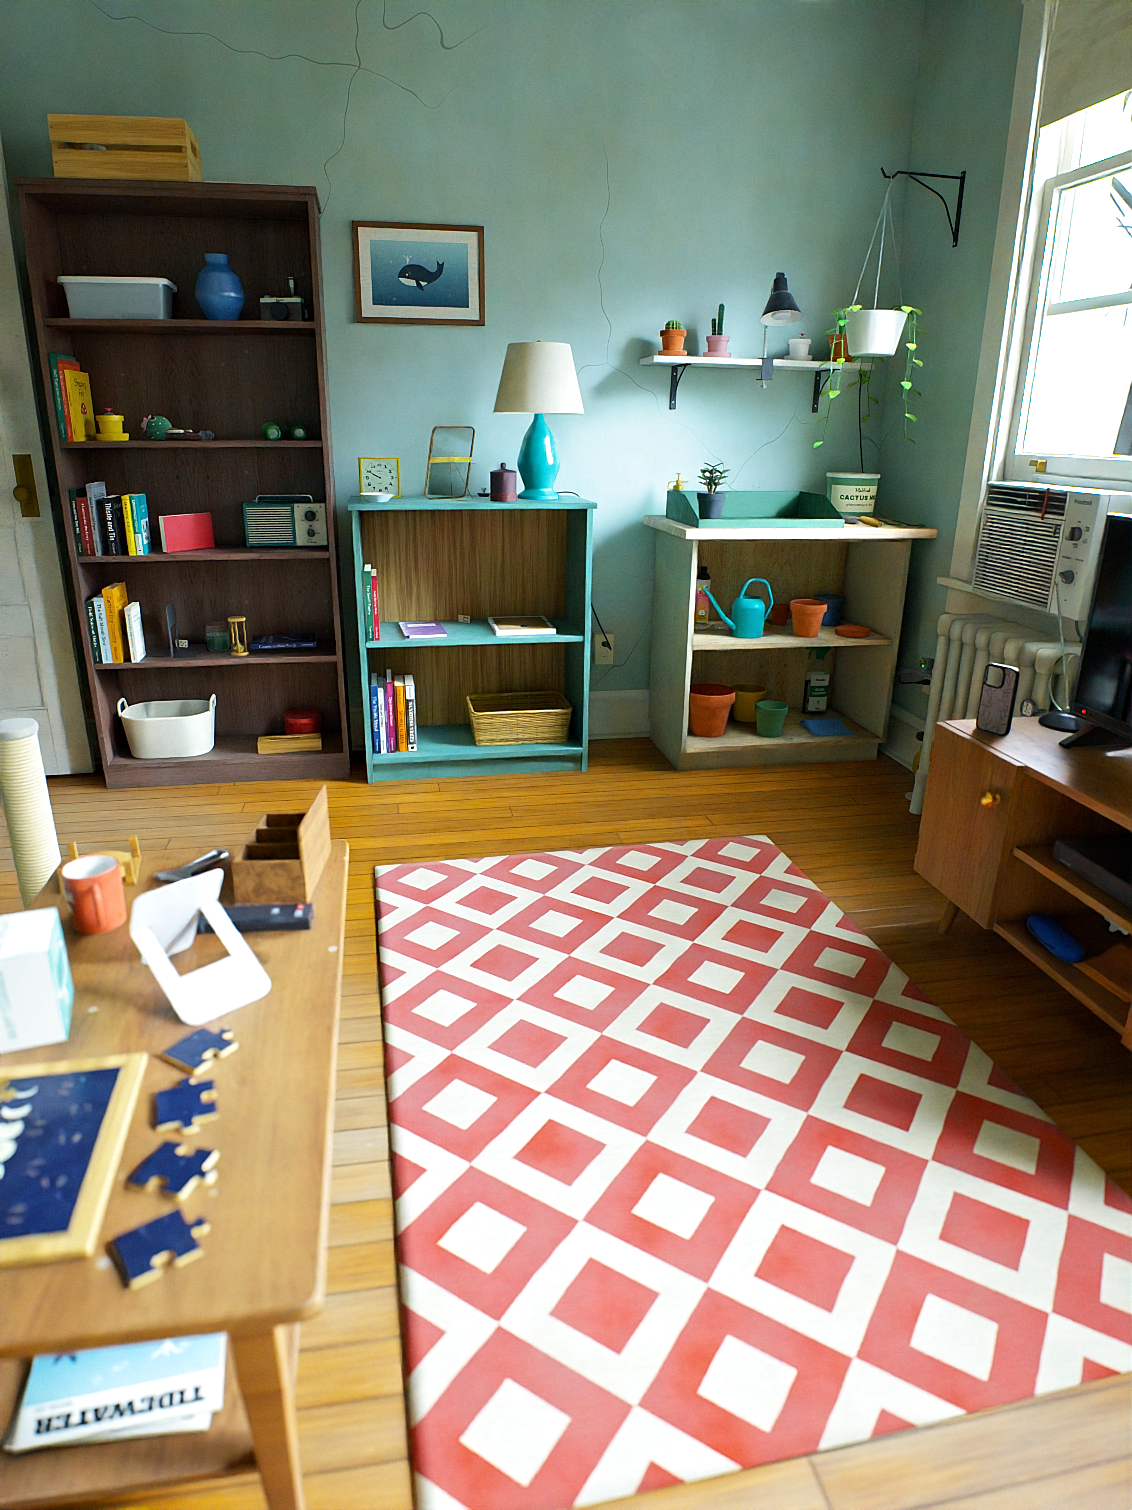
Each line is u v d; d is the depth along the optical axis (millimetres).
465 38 2794
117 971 1288
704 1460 1067
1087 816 1927
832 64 3005
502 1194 1453
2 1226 855
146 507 2908
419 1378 1160
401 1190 1457
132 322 2633
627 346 3190
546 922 2267
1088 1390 1149
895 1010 1932
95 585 2990
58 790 3052
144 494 2890
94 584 2980
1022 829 1906
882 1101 1665
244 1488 1032
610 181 3006
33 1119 992
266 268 2871
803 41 2966
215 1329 786
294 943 1368
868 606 3408
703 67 2940
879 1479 1050
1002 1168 1509
